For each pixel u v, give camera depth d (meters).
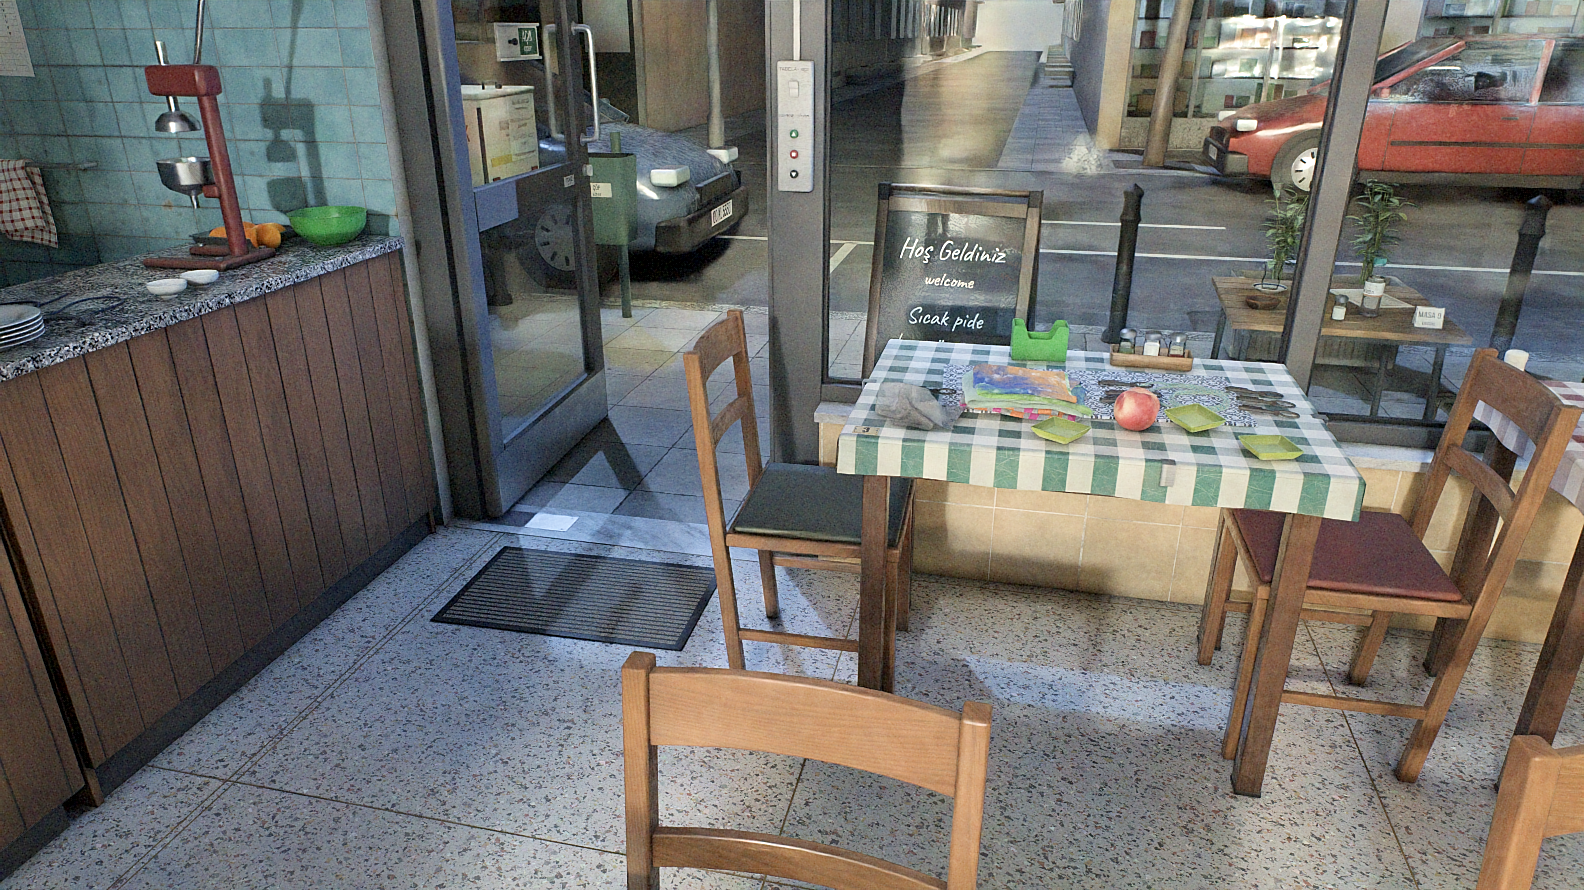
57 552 1.939
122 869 1.947
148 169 3.052
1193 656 2.598
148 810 2.095
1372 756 2.239
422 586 2.937
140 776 2.190
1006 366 2.208
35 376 1.865
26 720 1.886
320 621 2.755
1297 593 1.931
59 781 1.964
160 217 3.107
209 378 2.265
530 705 2.417
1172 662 2.573
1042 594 2.886
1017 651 2.621
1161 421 2.045
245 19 2.796
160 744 2.259
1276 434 1.983
